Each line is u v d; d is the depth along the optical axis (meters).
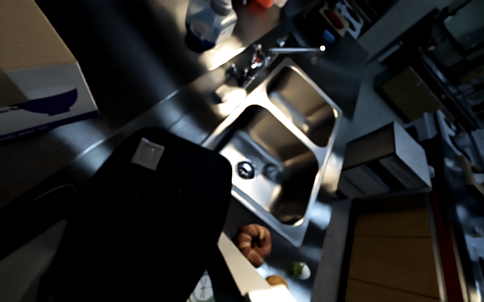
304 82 0.960
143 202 0.081
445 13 4.804
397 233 1.544
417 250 1.356
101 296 0.074
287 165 0.872
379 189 1.591
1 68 0.165
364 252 1.655
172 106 0.407
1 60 0.167
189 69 0.413
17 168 0.225
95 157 0.293
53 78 0.199
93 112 0.277
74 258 0.071
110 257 0.076
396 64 3.988
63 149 0.253
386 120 3.781
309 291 0.512
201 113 0.559
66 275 0.070
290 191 0.782
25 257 0.061
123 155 0.079
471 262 1.092
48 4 0.316
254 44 0.611
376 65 4.933
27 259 0.061
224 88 0.645
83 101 0.248
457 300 1.048
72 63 0.197
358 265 1.619
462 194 1.487
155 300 0.083
